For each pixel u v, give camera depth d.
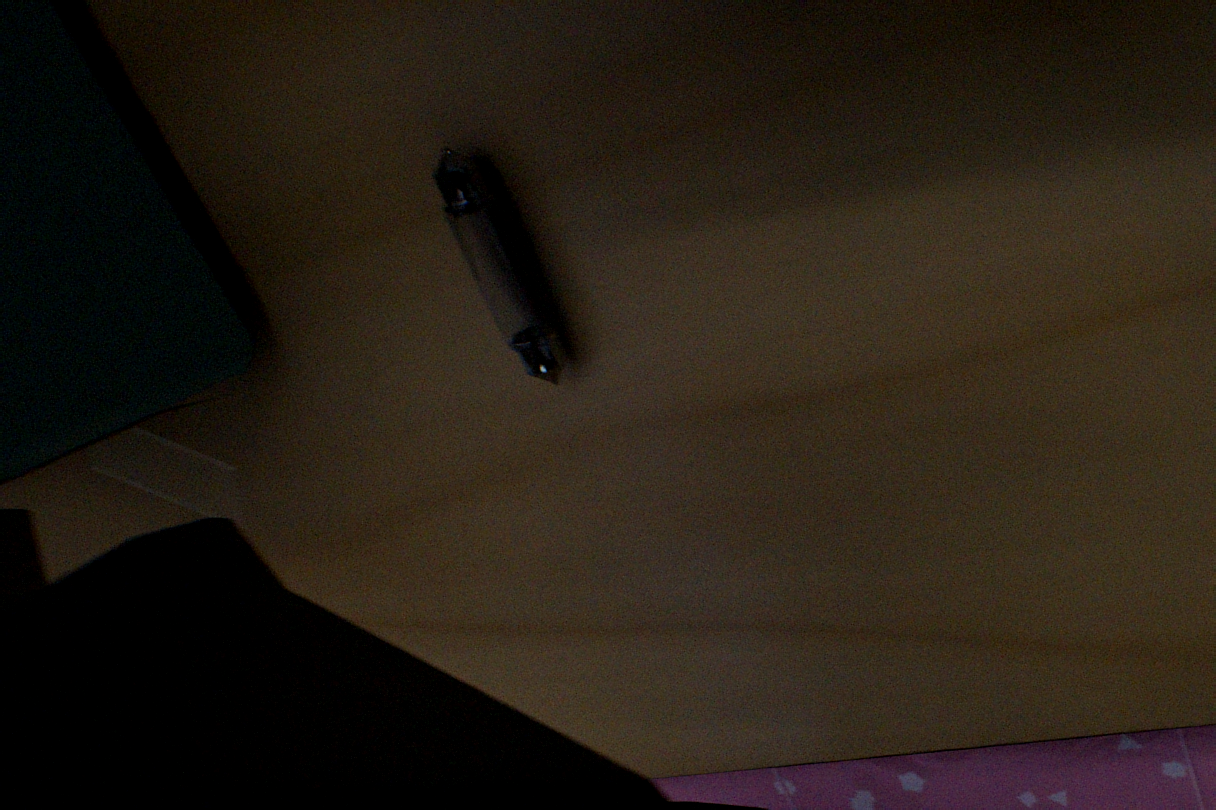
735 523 0.194
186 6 0.168
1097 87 0.143
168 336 0.178
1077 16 0.139
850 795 0.222
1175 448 0.167
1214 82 0.140
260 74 0.171
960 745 0.208
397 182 0.175
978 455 0.175
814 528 0.190
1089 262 0.155
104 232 0.170
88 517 0.235
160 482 0.224
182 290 0.180
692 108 0.158
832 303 0.168
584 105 0.161
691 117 0.158
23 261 0.161
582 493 0.199
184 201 0.187
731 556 0.198
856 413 0.177
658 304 0.175
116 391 0.171
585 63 0.158
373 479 0.209
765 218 0.163
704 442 0.187
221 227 0.188
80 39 0.176
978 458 0.176
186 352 0.180
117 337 0.171
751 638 0.207
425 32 0.161
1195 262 0.152
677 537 0.199
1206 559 0.175
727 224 0.165
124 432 0.219
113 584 0.059
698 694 0.218
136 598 0.056
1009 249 0.157
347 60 0.166
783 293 0.169
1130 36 0.139
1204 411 0.162
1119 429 0.167
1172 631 0.184
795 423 0.180
